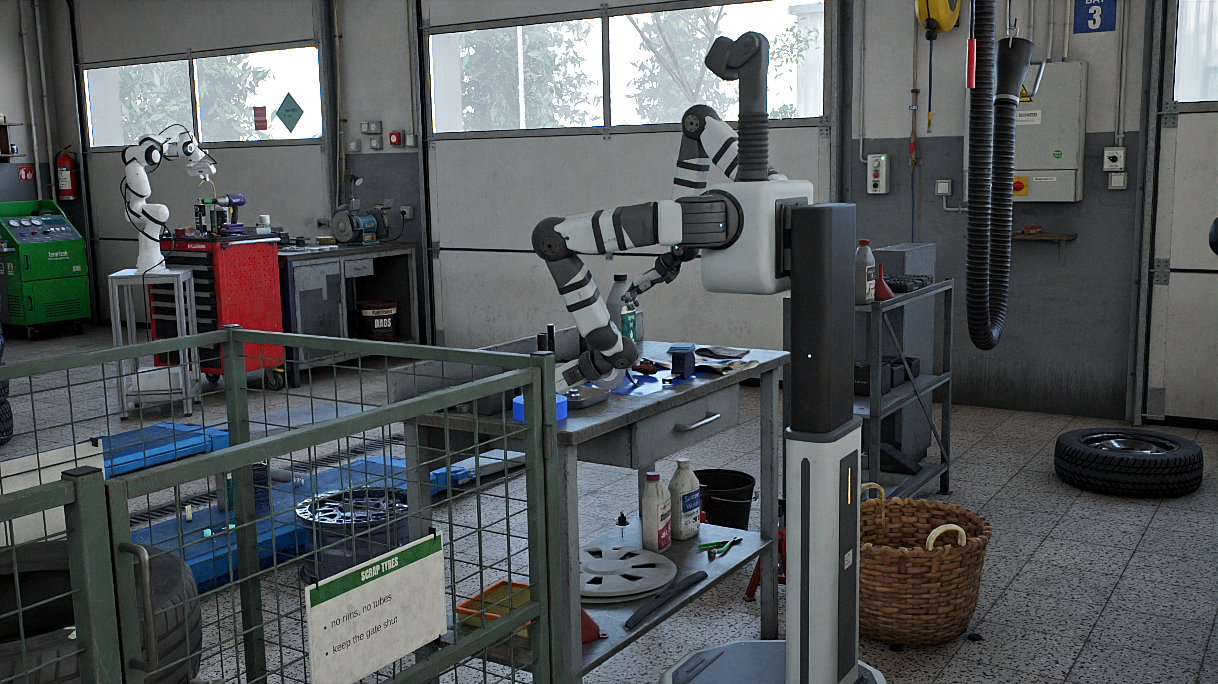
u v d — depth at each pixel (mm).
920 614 3245
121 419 6558
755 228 2281
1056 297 6142
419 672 1884
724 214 2238
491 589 2857
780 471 5205
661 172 7261
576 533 2429
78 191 10671
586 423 2410
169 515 4740
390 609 1820
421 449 2613
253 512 2668
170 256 7111
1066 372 6168
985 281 4074
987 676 3120
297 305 7384
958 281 6411
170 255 7063
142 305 10306
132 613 1420
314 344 2447
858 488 2459
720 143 2643
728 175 2641
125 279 6449
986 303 4099
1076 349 6124
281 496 4500
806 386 2320
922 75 6358
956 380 6495
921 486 4493
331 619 1712
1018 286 6240
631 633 2665
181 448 5422
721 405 2948
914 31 6294
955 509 3540
